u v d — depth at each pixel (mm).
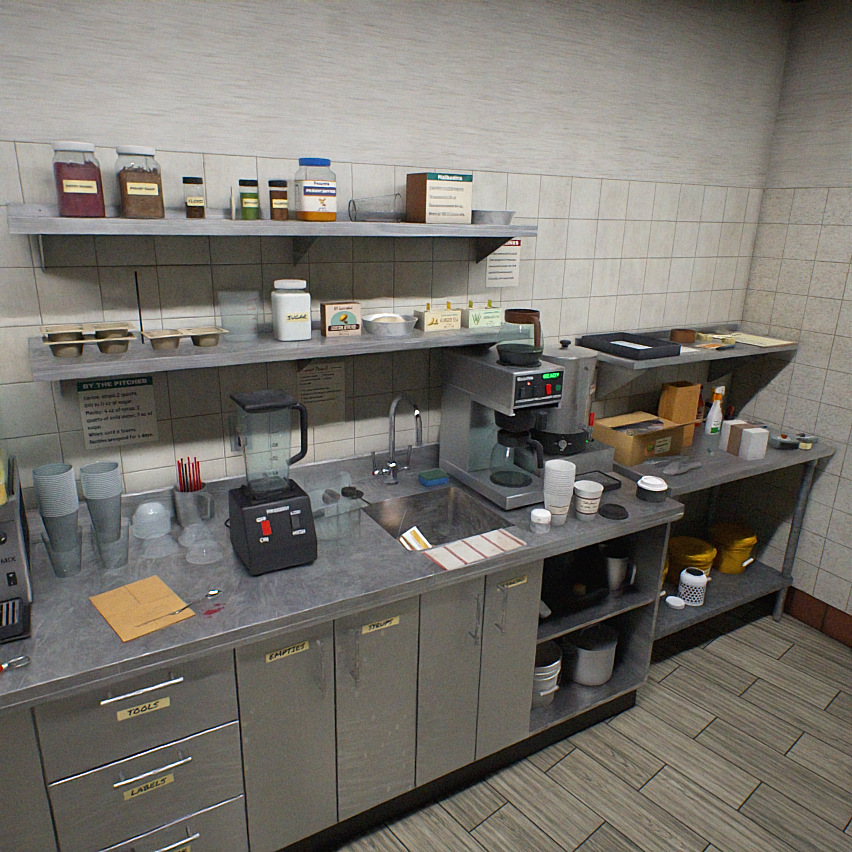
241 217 1875
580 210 2591
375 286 2248
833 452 2972
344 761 1864
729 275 3137
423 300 2355
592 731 2493
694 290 3045
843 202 2797
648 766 2340
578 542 2063
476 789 2229
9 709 1339
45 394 1842
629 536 2507
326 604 1655
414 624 1852
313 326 2172
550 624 2274
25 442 1851
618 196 2667
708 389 3297
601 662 2473
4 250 1704
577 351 2365
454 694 2011
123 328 1728
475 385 2237
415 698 1934
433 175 2039
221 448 2136
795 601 3225
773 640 3062
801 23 2846
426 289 2348
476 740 2123
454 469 2430
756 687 2750
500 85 2272
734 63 2779
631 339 2828
